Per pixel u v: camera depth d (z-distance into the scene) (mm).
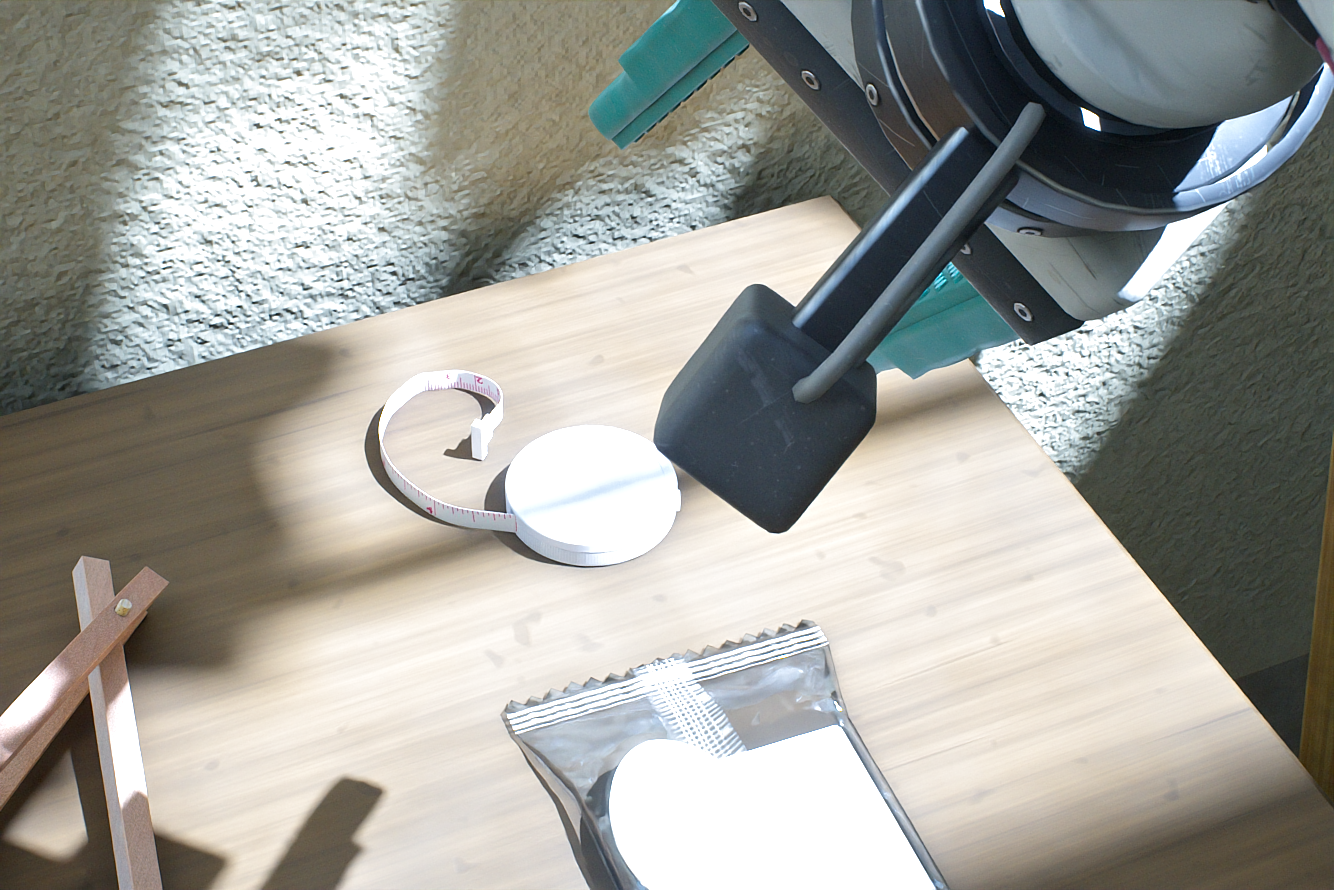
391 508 752
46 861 654
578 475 749
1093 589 731
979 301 461
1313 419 1107
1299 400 1094
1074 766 682
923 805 671
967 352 481
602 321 817
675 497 743
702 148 864
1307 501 1143
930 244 347
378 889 648
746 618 721
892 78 381
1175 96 349
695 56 472
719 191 880
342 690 698
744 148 872
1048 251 405
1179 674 707
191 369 797
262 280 820
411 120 806
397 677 702
